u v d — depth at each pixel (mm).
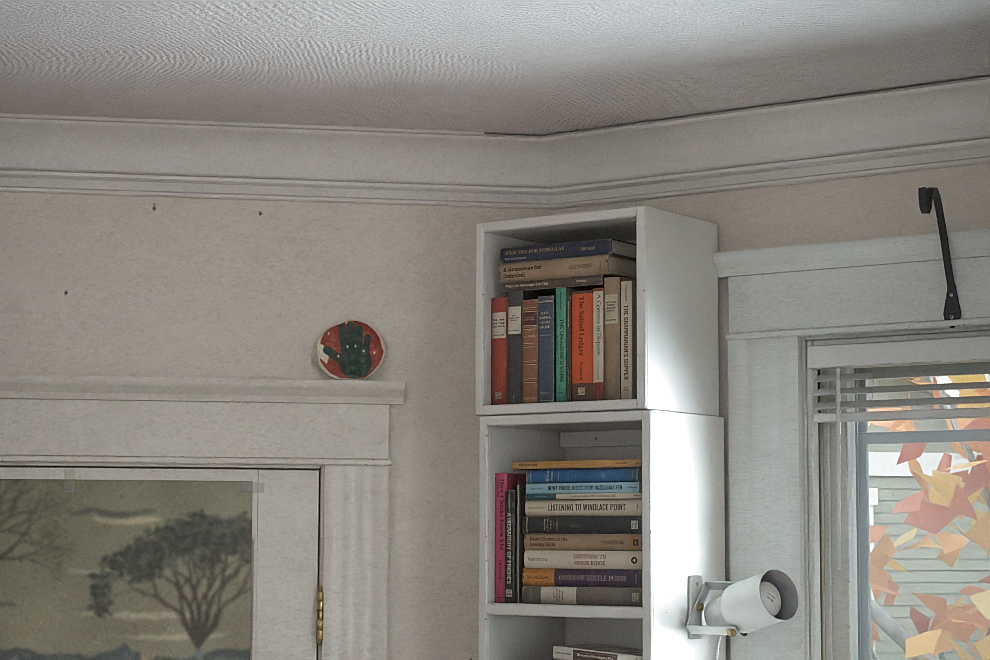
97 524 3780
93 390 3774
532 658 3765
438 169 3924
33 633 3737
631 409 3520
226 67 3335
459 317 3937
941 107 3473
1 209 3810
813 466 3627
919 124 3517
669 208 3838
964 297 3462
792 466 3622
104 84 3464
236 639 3801
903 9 2954
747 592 3451
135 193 3839
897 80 3410
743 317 3704
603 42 3157
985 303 3439
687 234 3652
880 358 3539
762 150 3697
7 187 3798
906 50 3201
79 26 3072
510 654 3708
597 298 3601
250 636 3815
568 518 3597
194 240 3865
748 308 3700
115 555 3779
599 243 3606
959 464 3561
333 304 3898
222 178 3856
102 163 3819
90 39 3152
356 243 3917
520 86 3467
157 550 3793
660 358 3550
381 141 3854
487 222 3729
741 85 3452
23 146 3785
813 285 3628
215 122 3768
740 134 3699
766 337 3670
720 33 3098
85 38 3146
